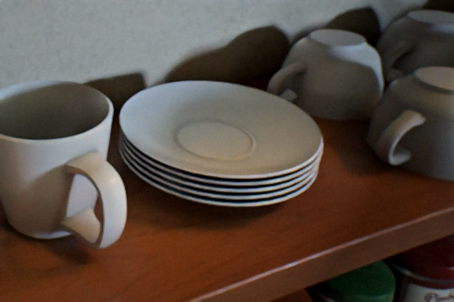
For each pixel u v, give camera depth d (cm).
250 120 47.6
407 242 41.4
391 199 43.0
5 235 39.5
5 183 36.9
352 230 39.8
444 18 60.2
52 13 49.6
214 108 49.5
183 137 45.9
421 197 43.3
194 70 59.0
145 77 56.6
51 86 42.4
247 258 37.2
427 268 61.4
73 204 37.4
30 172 35.3
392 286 58.5
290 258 37.3
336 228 40.0
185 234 39.3
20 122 42.6
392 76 60.1
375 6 66.8
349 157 48.2
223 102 49.9
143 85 56.9
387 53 59.1
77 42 51.8
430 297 62.7
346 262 39.2
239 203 39.2
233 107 49.2
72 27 51.0
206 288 34.9
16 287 35.1
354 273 59.9
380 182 44.9
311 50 54.9
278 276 36.6
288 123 45.7
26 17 48.7
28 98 42.4
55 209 37.0
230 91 50.7
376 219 40.9
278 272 36.5
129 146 42.9
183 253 37.6
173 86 51.5
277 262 36.9
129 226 40.1
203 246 38.2
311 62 54.3
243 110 48.7
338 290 57.9
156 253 37.6
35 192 36.1
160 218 40.9
